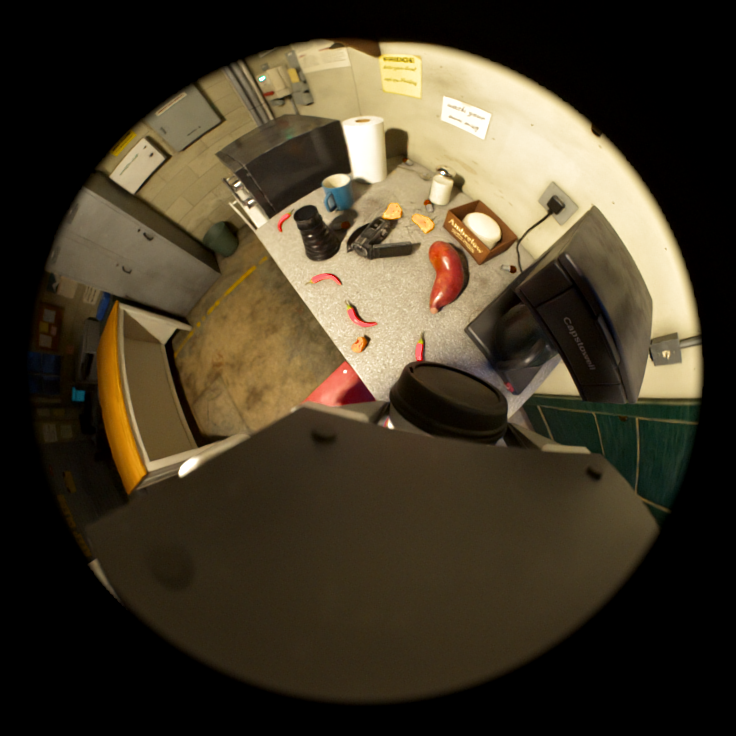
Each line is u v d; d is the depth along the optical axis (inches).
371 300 18.34
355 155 14.90
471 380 4.47
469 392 3.77
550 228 11.83
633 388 3.55
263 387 56.79
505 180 11.87
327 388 54.25
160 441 38.22
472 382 4.36
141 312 37.27
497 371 16.15
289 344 56.63
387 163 19.39
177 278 46.70
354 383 53.60
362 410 3.54
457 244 17.80
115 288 26.84
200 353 60.47
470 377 4.66
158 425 40.14
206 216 46.55
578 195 5.96
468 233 15.47
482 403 3.39
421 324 17.76
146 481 28.06
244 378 57.68
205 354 60.13
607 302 3.93
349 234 19.02
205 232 52.16
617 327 3.82
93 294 24.13
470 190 17.05
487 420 2.97
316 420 2.12
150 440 34.85
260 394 56.78
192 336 61.51
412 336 17.78
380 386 17.82
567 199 7.29
